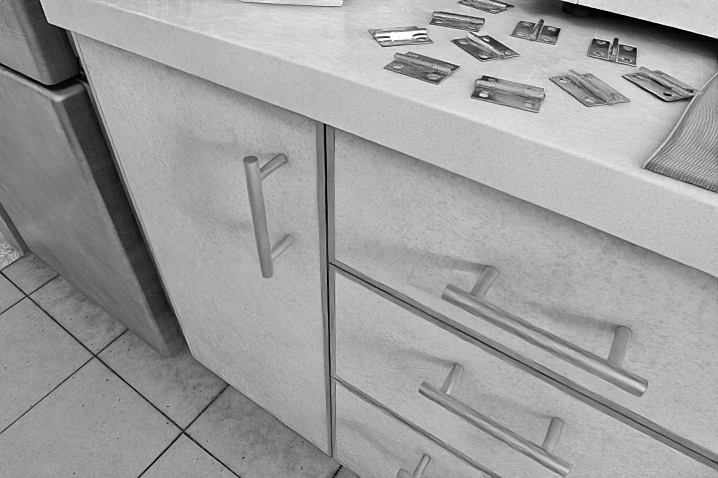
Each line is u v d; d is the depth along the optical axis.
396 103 0.283
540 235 0.302
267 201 0.460
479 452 0.505
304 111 0.331
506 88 0.280
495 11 0.396
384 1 0.409
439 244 0.359
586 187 0.244
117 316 1.035
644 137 0.252
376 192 0.366
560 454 0.423
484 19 0.380
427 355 0.454
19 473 0.847
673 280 0.265
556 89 0.291
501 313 0.307
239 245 0.546
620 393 0.338
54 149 0.667
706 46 0.364
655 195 0.225
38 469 0.855
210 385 1.000
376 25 0.363
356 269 0.440
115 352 1.050
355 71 0.300
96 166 0.664
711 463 0.324
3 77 0.631
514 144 0.254
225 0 0.402
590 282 0.300
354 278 0.448
